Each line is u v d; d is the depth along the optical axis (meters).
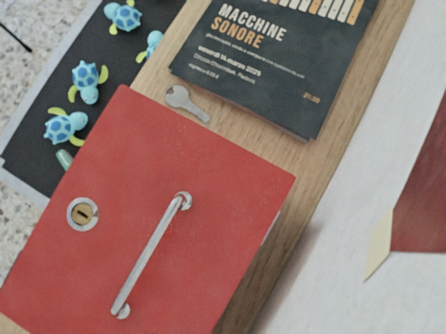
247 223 0.312
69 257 0.307
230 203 0.315
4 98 2.097
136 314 0.299
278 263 0.389
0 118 2.076
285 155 0.409
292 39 0.417
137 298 0.301
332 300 0.198
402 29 0.436
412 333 0.109
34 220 1.979
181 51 0.415
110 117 0.327
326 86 0.408
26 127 1.059
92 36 1.107
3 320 0.377
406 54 0.344
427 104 0.213
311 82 0.409
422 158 0.178
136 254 0.307
